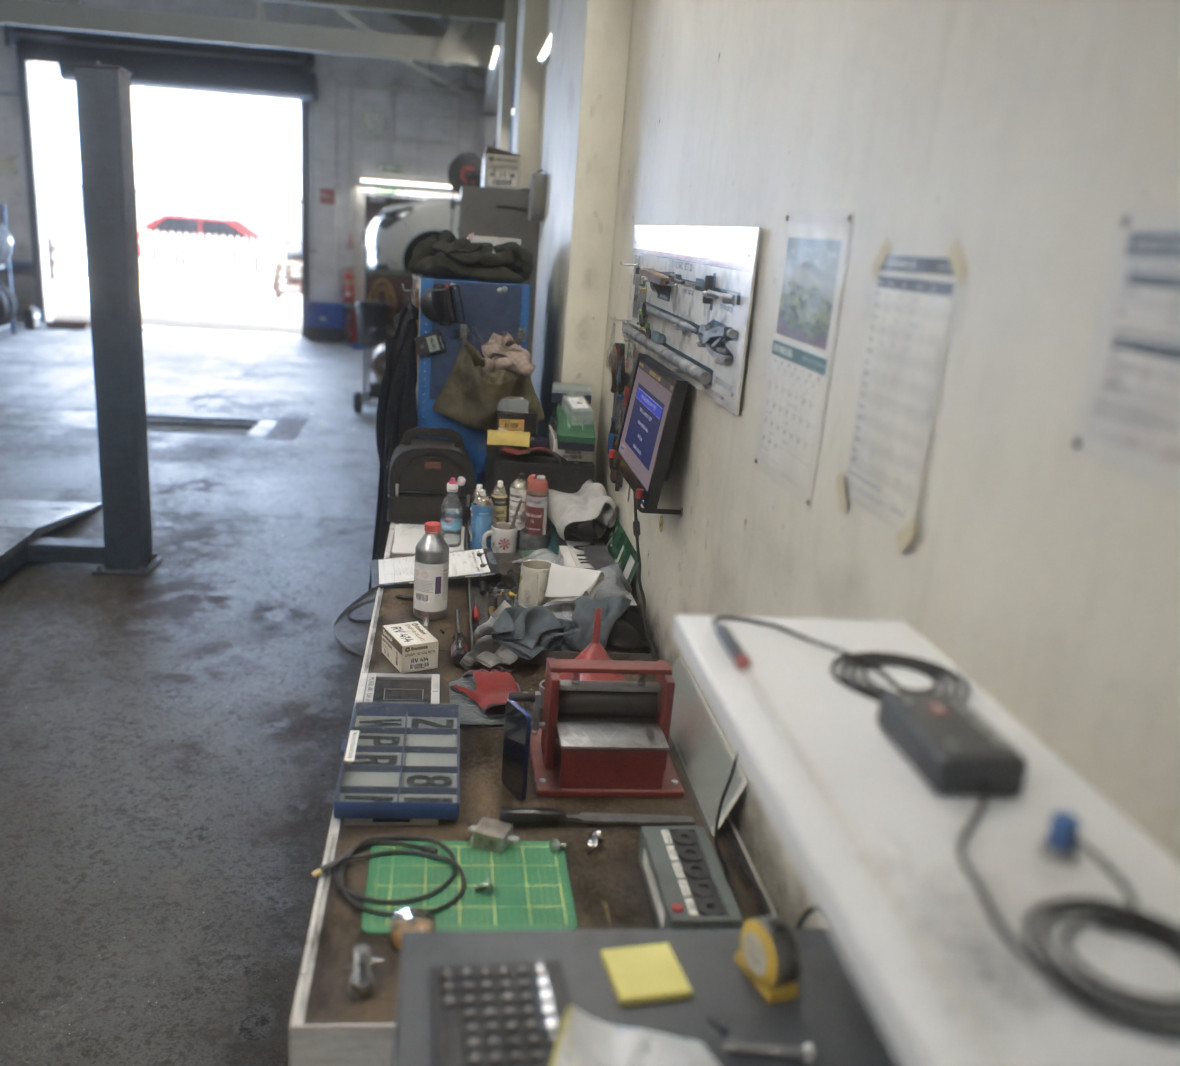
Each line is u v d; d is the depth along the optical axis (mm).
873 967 585
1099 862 669
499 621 2361
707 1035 1019
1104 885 676
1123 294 788
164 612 4646
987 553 973
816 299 1446
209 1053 2251
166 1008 2368
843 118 1374
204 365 11819
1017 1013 555
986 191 999
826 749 832
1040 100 912
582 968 1100
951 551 1042
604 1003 1052
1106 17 824
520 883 1540
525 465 3141
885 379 1205
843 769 802
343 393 10631
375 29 14063
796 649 1034
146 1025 2316
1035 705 886
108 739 3524
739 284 1793
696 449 2105
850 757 822
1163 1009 560
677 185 2374
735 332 1787
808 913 1226
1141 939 622
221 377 11081
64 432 8009
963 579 1016
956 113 1064
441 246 3391
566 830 1691
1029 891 663
